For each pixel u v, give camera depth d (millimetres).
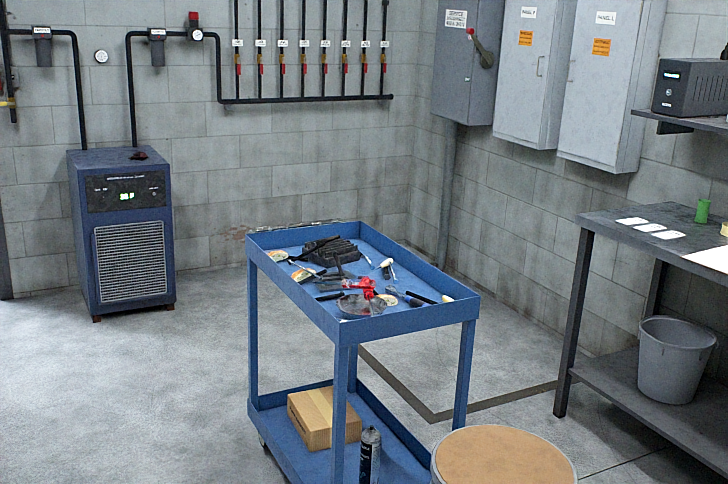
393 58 4529
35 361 3268
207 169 4181
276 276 2242
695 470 2720
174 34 3773
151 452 2676
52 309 3785
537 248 3796
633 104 2999
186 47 3904
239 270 4418
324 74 4254
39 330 3555
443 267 4514
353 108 4507
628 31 2920
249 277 2506
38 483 2485
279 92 4240
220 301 3975
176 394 3059
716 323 2885
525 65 3494
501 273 4098
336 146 4536
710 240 2518
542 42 3370
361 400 2849
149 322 3692
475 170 4200
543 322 3825
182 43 3887
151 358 3341
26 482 2487
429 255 4767
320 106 4395
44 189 3790
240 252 4453
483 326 3823
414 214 4876
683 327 2832
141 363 3294
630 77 2946
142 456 2651
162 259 3699
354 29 4340
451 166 4289
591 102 3143
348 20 4303
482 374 3338
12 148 3654
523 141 3583
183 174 4122
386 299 2123
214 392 3088
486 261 4212
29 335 3501
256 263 2404
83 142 3729
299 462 2460
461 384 2149
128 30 3737
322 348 3509
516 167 3868
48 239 3881
